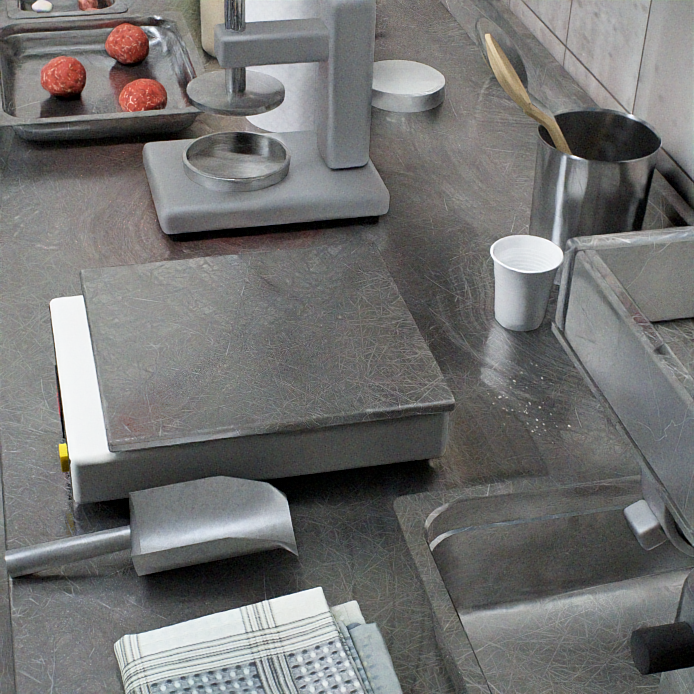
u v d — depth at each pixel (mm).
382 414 1098
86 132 1634
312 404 1098
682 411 564
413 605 1033
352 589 1045
